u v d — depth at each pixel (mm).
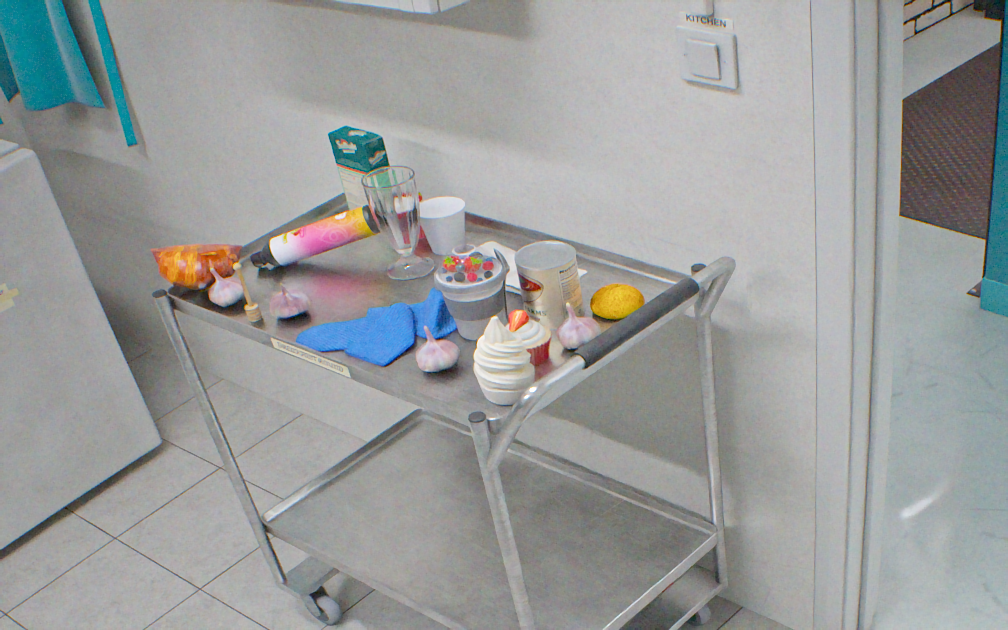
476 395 1728
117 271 3192
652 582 2199
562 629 2142
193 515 2858
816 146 1627
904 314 3149
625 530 2297
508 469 2448
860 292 1791
